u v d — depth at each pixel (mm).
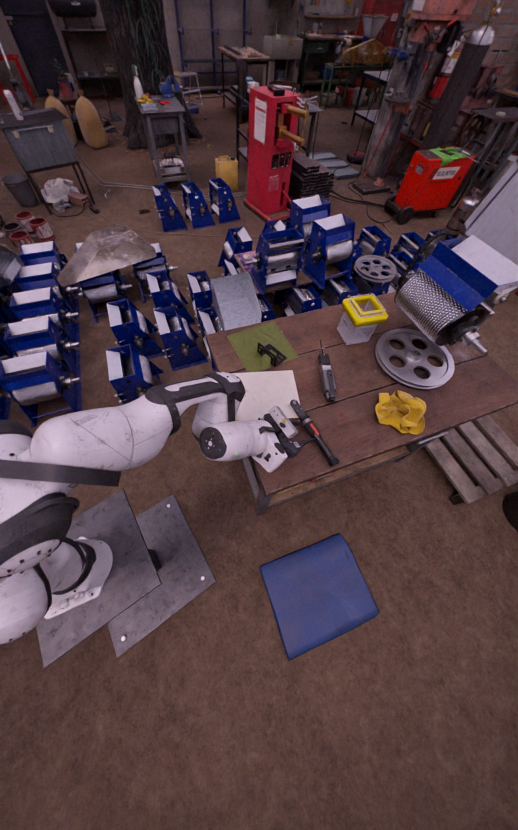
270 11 6177
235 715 1135
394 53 3280
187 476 1661
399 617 1326
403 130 3804
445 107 2900
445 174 3086
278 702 1159
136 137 4468
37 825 977
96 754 1068
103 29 5406
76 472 359
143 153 4456
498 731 1133
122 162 4234
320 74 7041
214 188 3220
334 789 1040
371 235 2573
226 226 3282
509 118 3167
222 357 1077
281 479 826
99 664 1205
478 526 1558
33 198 3359
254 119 2825
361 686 1193
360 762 1078
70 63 5841
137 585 820
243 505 1581
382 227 3384
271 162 2917
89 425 381
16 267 2088
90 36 5656
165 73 4160
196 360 2127
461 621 1325
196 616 1304
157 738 1095
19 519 321
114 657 1219
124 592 810
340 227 1876
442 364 1068
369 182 3987
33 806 998
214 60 6342
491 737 1124
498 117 3131
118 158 4316
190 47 6210
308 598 1336
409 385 1013
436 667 1233
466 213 3024
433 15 2644
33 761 1054
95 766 1052
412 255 2609
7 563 314
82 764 1054
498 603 1367
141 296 2539
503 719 1152
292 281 2086
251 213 3475
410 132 3772
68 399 1798
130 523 911
